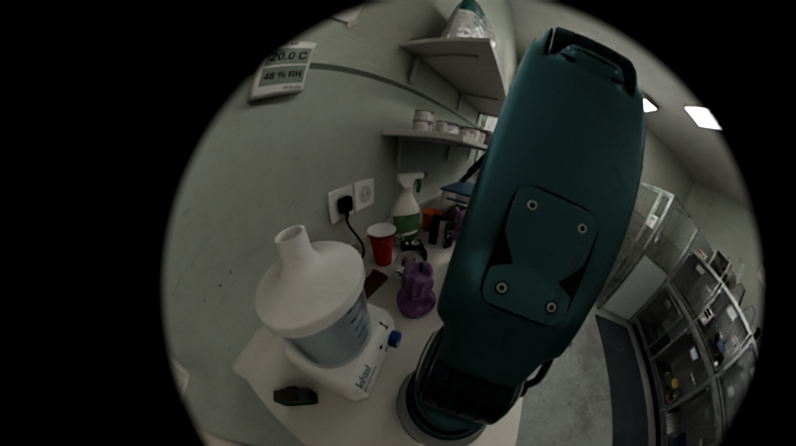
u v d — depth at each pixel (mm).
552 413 1051
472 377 97
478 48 170
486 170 58
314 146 207
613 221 52
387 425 229
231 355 133
